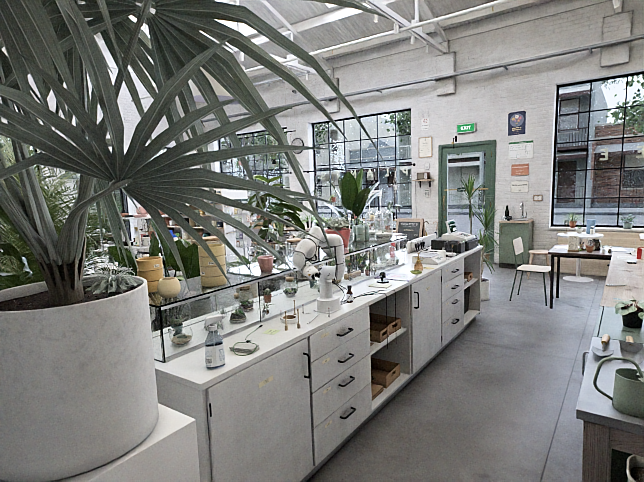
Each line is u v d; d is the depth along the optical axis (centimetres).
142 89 1171.1
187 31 100.3
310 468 236.4
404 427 294.7
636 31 689.8
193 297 205.7
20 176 123.3
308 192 119.7
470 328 486.3
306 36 943.2
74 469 119.2
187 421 144.7
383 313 356.5
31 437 115.6
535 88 778.1
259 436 201.1
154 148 81.3
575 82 759.1
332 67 1012.9
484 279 613.8
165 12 97.6
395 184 983.0
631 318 216.7
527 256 782.1
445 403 324.5
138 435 131.9
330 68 1005.5
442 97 875.4
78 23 56.8
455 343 443.0
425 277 363.4
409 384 356.7
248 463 196.0
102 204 199.4
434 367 387.5
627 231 726.1
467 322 474.9
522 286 667.6
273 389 207.6
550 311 538.5
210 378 176.6
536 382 353.5
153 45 100.6
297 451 225.9
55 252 124.1
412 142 924.6
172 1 96.4
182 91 107.5
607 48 703.9
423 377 368.5
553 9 746.6
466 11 629.9
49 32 77.5
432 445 273.9
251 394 195.3
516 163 811.9
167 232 110.0
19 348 112.2
